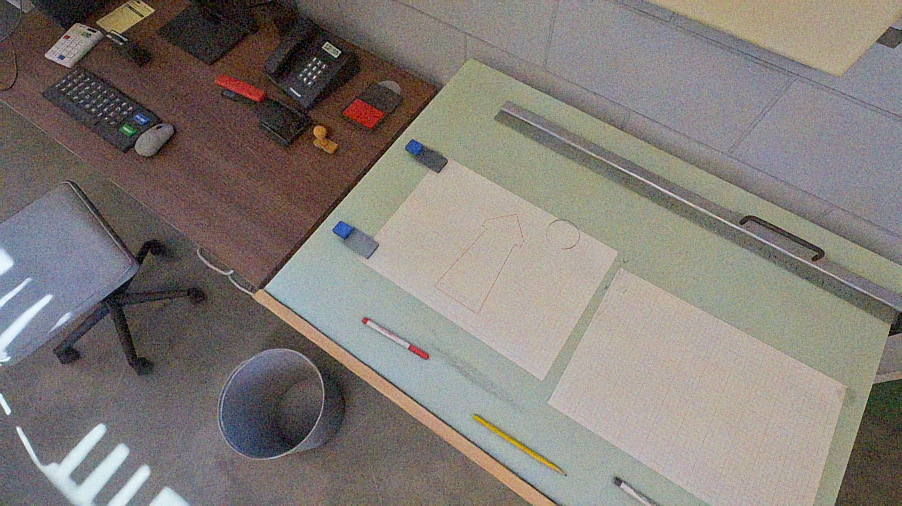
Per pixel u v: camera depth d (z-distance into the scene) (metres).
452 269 0.886
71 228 1.437
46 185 2.068
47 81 1.327
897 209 0.852
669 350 0.814
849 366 0.796
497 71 1.091
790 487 0.722
